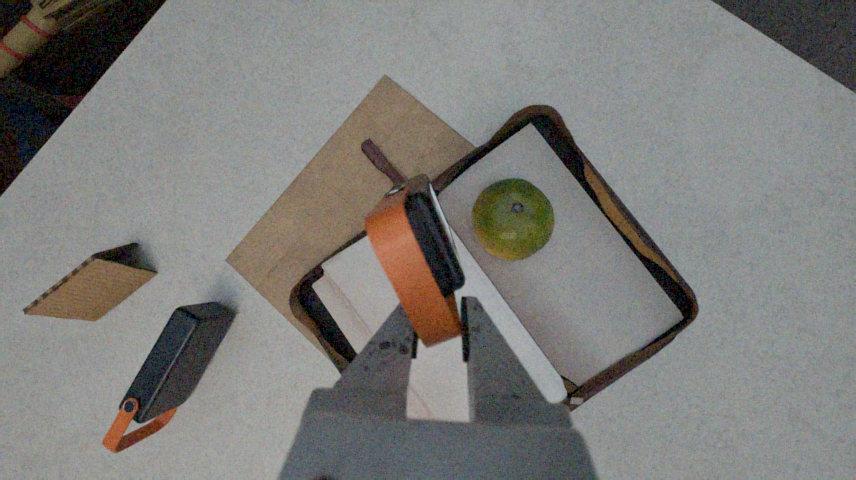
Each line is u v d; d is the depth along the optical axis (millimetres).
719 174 337
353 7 385
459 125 364
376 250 106
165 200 386
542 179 333
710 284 329
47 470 372
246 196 378
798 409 314
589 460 66
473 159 350
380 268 328
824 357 316
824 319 318
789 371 317
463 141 358
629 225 325
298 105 381
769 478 312
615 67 354
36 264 394
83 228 392
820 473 308
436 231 144
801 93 336
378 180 362
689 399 323
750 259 328
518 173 335
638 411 326
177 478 359
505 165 337
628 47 355
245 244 369
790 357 318
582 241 326
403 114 366
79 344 381
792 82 338
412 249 106
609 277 322
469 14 373
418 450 66
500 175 336
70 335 383
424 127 362
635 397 327
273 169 378
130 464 365
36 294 391
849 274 319
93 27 855
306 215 366
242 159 382
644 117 347
